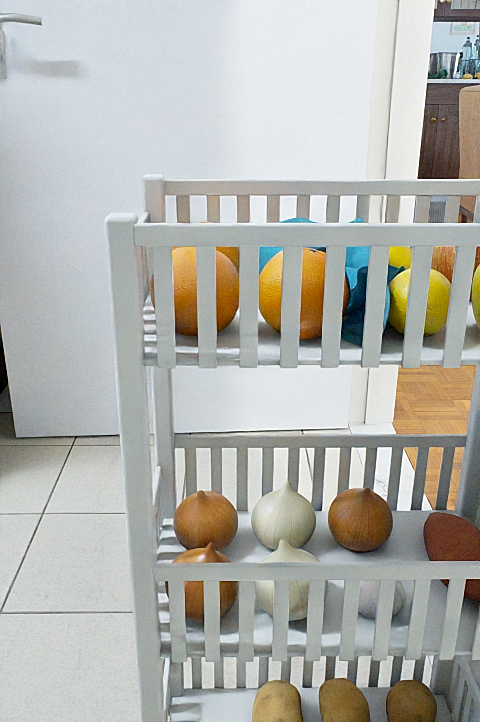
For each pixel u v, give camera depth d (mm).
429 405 1979
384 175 1623
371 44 1473
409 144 1600
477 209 709
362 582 677
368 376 1818
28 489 1568
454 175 5273
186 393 1761
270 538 749
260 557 763
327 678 956
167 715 889
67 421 1770
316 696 945
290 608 646
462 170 4077
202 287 495
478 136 3640
